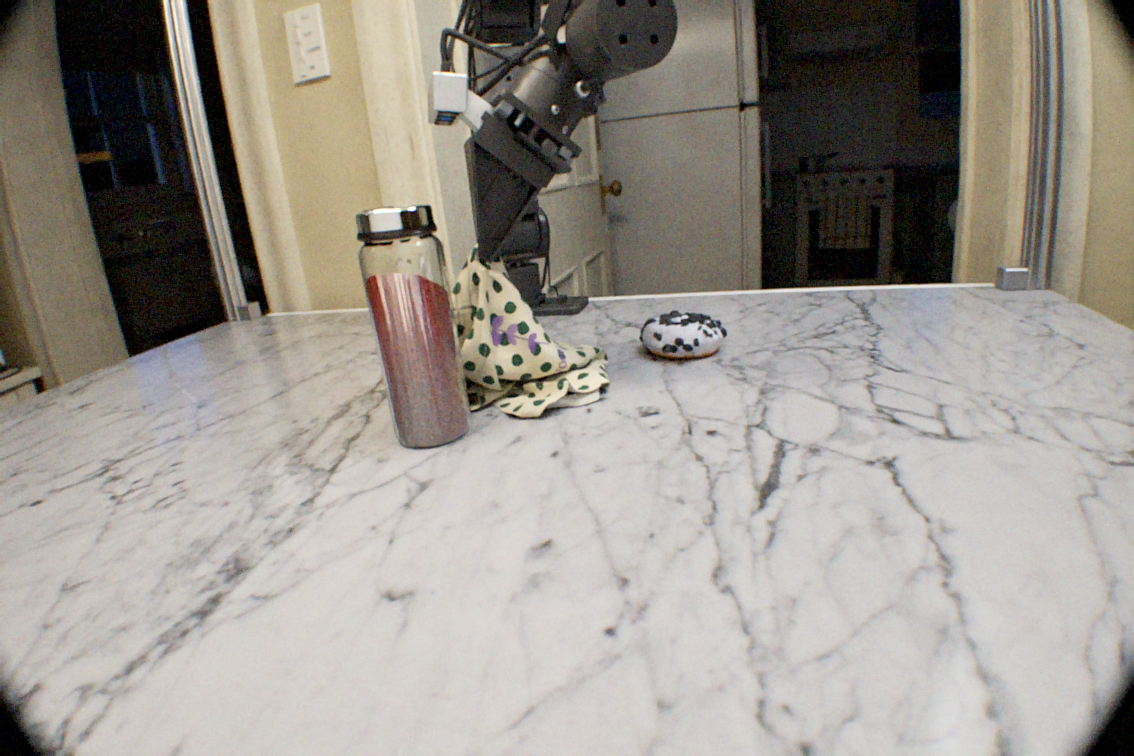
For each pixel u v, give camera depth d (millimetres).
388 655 231
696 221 1971
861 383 447
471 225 1029
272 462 421
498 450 403
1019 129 661
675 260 2035
